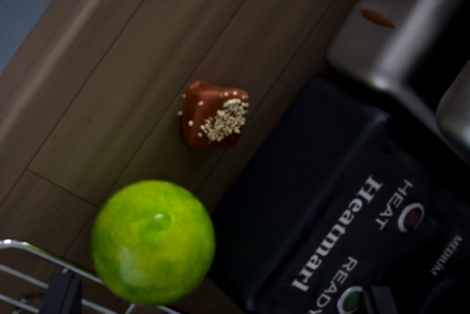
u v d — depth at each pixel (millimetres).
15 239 397
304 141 426
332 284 428
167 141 436
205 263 405
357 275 435
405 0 414
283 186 423
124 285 399
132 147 427
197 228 399
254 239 421
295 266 410
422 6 409
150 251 389
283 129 438
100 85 405
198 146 428
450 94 379
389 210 427
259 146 468
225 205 441
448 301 463
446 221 454
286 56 453
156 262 390
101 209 409
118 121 417
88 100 405
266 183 430
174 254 391
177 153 442
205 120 422
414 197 433
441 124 381
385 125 407
